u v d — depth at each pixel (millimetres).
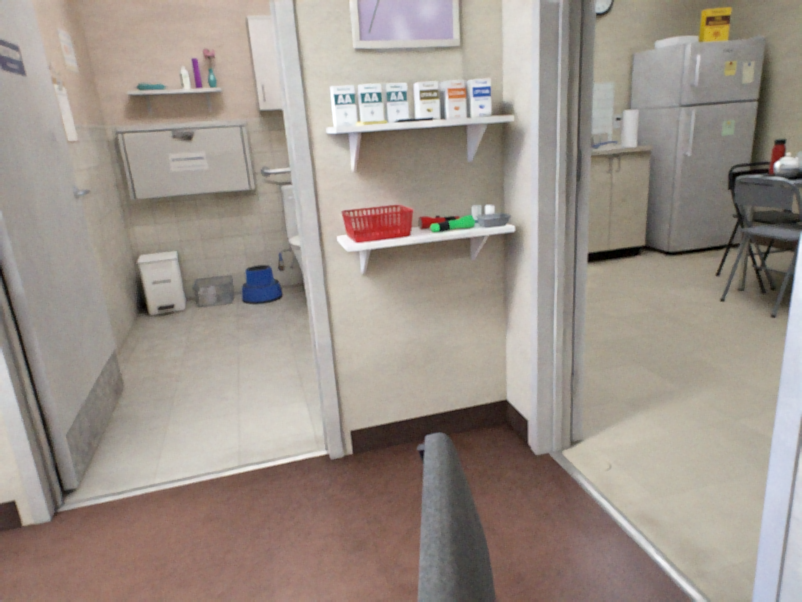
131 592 1642
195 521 1916
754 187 3343
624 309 3646
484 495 1947
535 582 1578
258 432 2448
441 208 2076
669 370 2774
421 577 567
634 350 3025
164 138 4064
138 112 4072
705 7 5076
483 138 2050
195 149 4138
